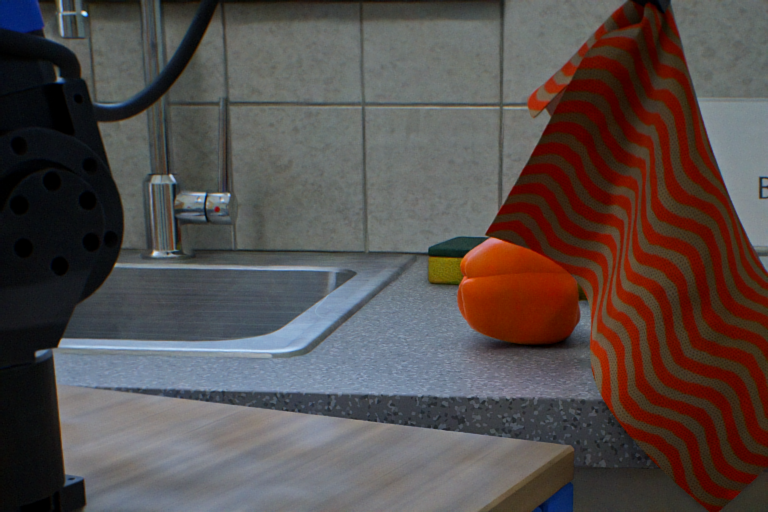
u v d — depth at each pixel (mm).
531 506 500
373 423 573
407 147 1293
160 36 1210
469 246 1124
